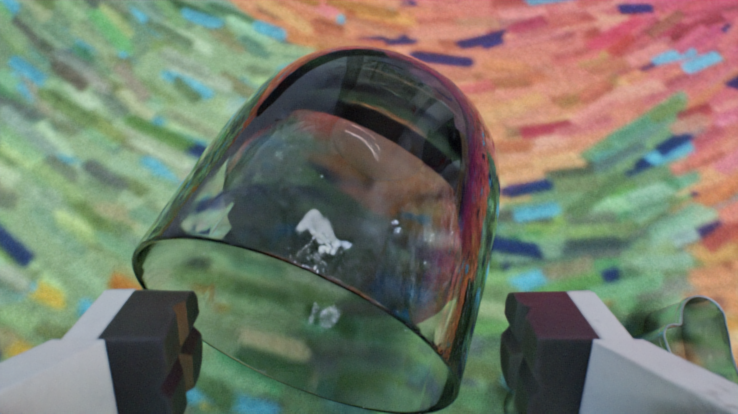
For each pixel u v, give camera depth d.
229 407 0.182
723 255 0.206
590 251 0.206
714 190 0.216
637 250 0.206
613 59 0.239
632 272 0.203
